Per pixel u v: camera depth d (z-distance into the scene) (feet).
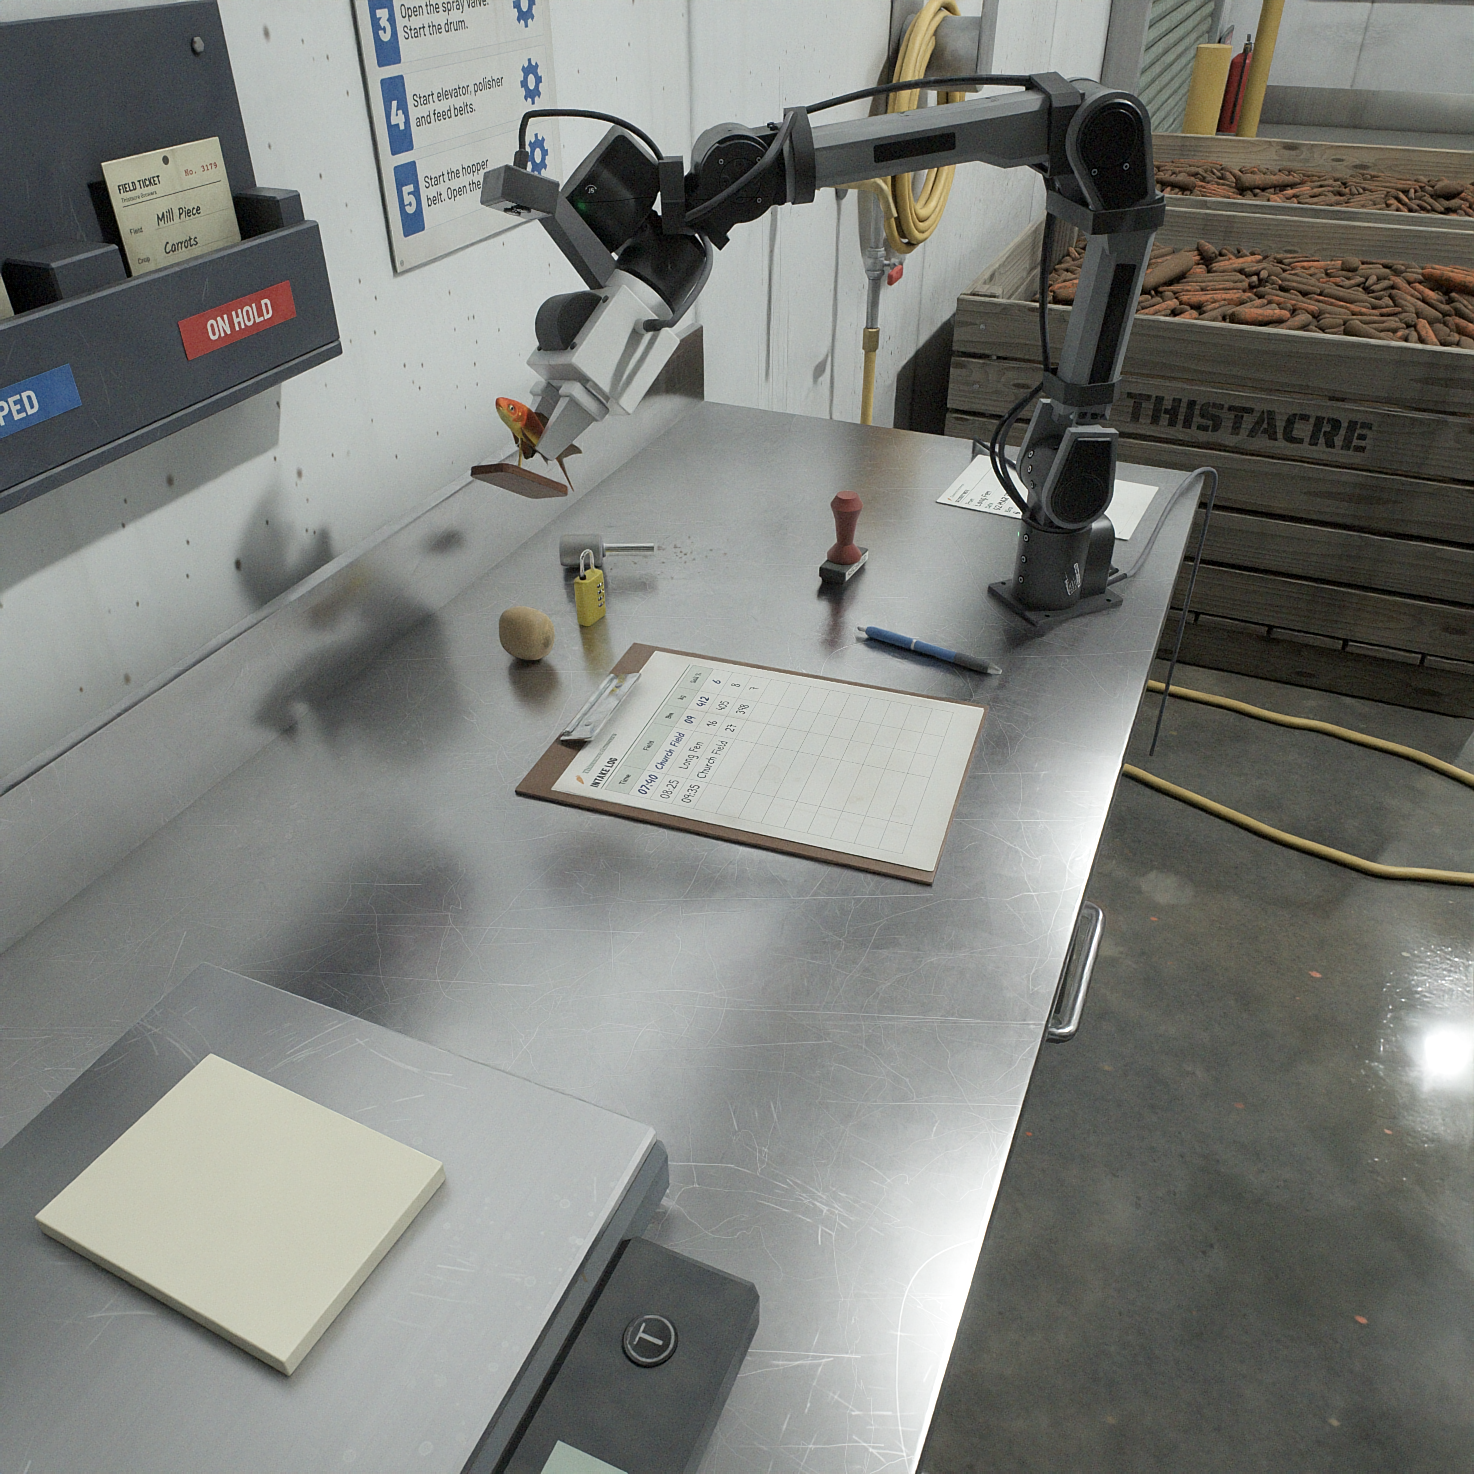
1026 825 2.927
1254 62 21.849
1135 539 4.173
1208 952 6.661
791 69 5.872
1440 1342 4.892
